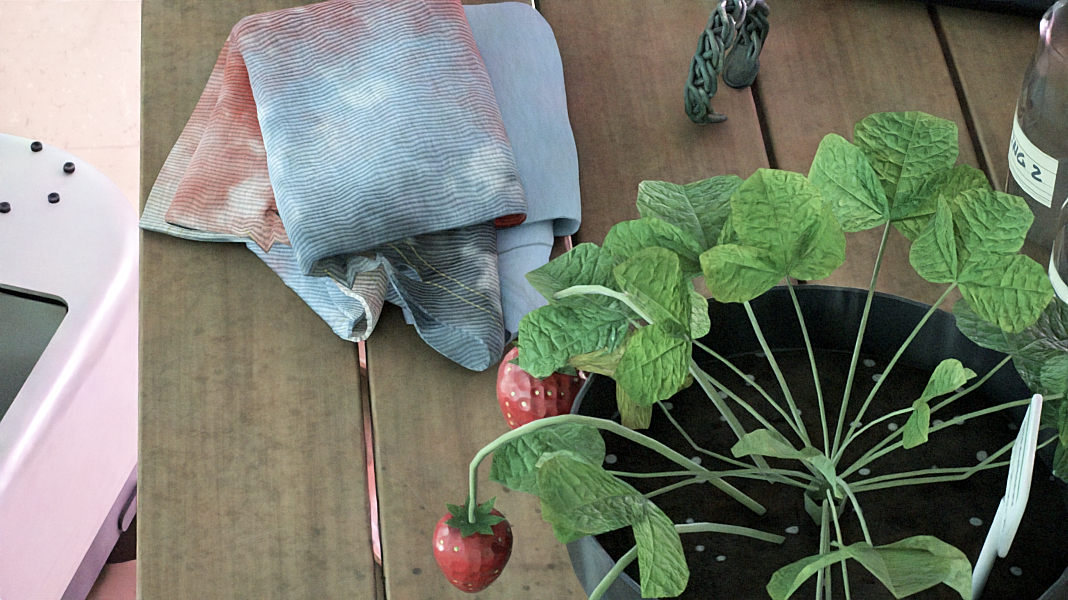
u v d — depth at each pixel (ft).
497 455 3.107
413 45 4.184
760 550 3.130
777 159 4.267
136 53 8.975
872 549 2.887
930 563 2.818
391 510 3.730
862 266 4.092
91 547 6.460
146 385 3.891
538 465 2.998
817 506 3.147
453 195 4.035
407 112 4.094
